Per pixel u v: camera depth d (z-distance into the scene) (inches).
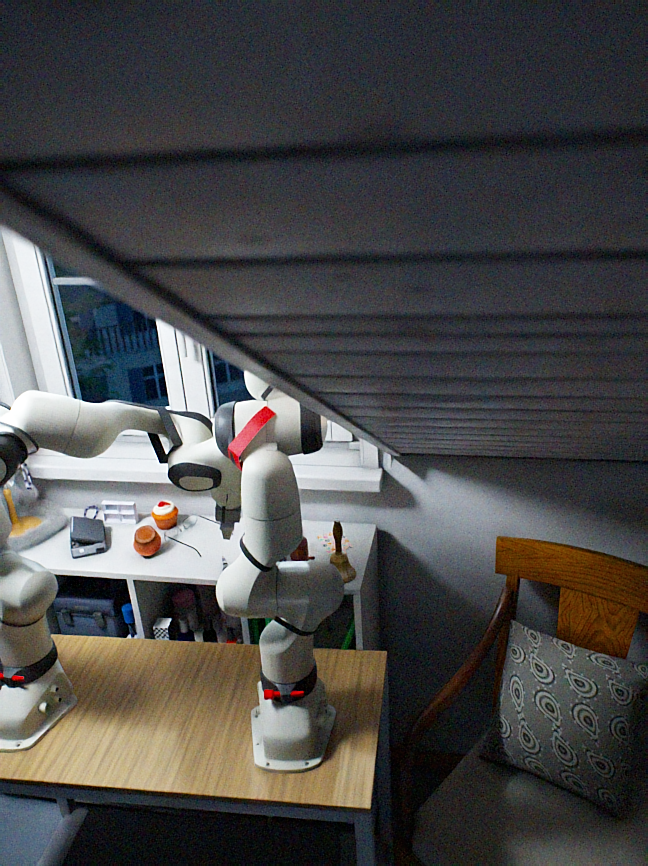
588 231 13.00
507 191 11.48
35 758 60.33
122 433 86.65
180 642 72.40
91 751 60.67
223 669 68.60
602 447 57.93
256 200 12.28
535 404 35.25
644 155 10.12
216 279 16.92
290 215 12.87
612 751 68.19
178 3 7.39
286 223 13.26
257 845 75.39
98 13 7.60
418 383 30.50
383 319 20.10
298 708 58.73
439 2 7.20
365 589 73.19
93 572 75.06
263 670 59.88
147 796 57.36
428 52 8.01
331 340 22.92
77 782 57.94
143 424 61.21
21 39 8.11
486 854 66.07
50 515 83.60
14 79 8.92
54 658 64.40
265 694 58.28
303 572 56.05
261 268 15.95
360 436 54.58
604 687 69.03
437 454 75.10
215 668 68.78
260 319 20.76
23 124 10.03
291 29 7.72
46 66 8.61
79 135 10.27
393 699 91.53
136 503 86.09
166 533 78.89
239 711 63.75
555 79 8.41
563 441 54.25
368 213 12.62
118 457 83.85
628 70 8.18
